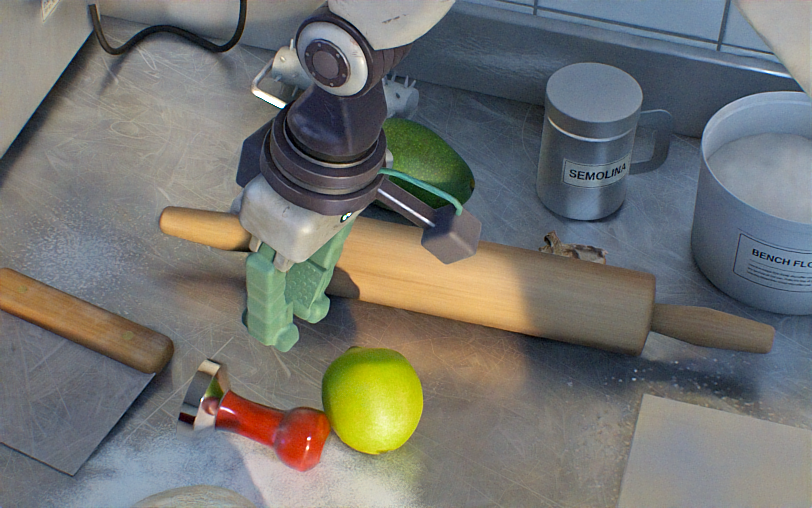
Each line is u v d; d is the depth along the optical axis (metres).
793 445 1.154
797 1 0.719
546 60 1.397
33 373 1.184
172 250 1.289
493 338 1.235
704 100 1.380
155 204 1.325
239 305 1.249
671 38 1.374
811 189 1.272
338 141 0.909
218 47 1.457
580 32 1.373
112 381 1.180
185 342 1.221
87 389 1.175
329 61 0.870
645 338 1.200
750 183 1.276
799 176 1.280
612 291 1.193
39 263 1.273
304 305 1.051
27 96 1.357
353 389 1.113
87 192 1.332
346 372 1.119
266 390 1.191
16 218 1.307
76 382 1.179
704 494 1.120
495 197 1.346
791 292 1.244
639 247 1.311
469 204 1.339
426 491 1.132
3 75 1.306
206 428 1.125
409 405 1.123
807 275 1.230
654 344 1.237
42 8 1.347
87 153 1.365
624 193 1.338
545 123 1.299
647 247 1.311
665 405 1.175
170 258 1.282
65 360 1.192
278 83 1.440
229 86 1.434
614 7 1.370
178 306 1.246
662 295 1.274
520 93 1.427
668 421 1.165
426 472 1.143
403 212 0.952
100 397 1.170
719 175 1.278
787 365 1.227
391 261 1.214
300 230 0.931
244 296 1.256
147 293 1.255
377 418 1.112
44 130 1.384
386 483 1.135
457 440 1.165
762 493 1.123
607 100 1.278
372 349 1.134
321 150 0.915
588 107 1.271
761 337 1.194
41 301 1.215
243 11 1.420
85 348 1.199
